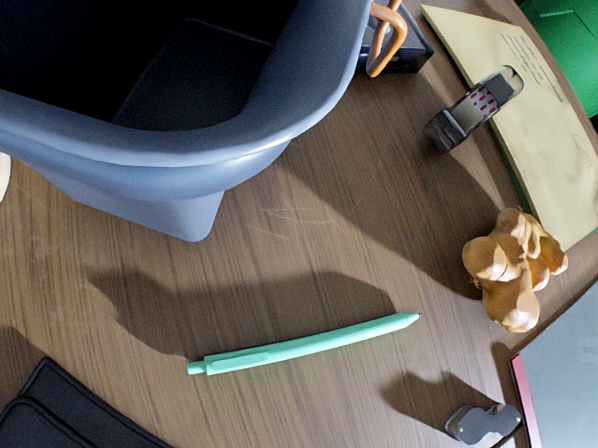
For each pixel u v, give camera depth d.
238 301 0.169
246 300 0.171
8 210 0.143
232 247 0.177
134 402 0.138
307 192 0.200
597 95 0.969
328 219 0.198
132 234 0.163
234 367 0.147
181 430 0.141
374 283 0.195
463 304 0.210
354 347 0.180
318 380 0.168
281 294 0.177
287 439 0.154
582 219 0.274
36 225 0.147
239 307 0.168
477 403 0.191
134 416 0.136
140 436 0.130
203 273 0.168
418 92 0.260
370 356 0.181
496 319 0.188
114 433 0.126
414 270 0.206
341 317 0.183
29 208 0.148
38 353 0.130
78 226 0.154
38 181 0.153
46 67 0.102
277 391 0.161
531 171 0.264
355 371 0.175
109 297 0.150
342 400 0.168
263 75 0.068
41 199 0.151
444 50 0.297
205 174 0.051
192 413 0.145
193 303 0.162
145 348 0.148
